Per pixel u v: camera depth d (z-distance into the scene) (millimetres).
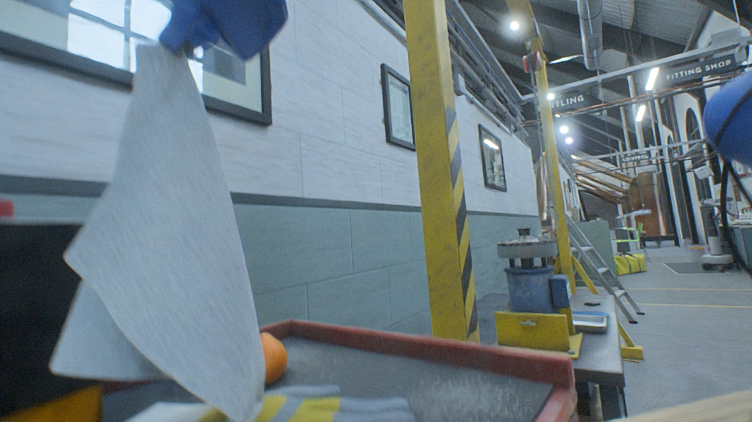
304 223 1047
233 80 884
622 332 2615
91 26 640
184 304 258
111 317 273
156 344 247
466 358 411
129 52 688
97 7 652
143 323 251
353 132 1323
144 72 312
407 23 843
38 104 574
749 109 356
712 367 2345
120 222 283
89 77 638
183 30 302
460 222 770
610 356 1041
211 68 836
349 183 1261
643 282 5622
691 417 412
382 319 1326
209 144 303
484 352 398
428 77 803
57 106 594
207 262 273
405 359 453
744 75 376
